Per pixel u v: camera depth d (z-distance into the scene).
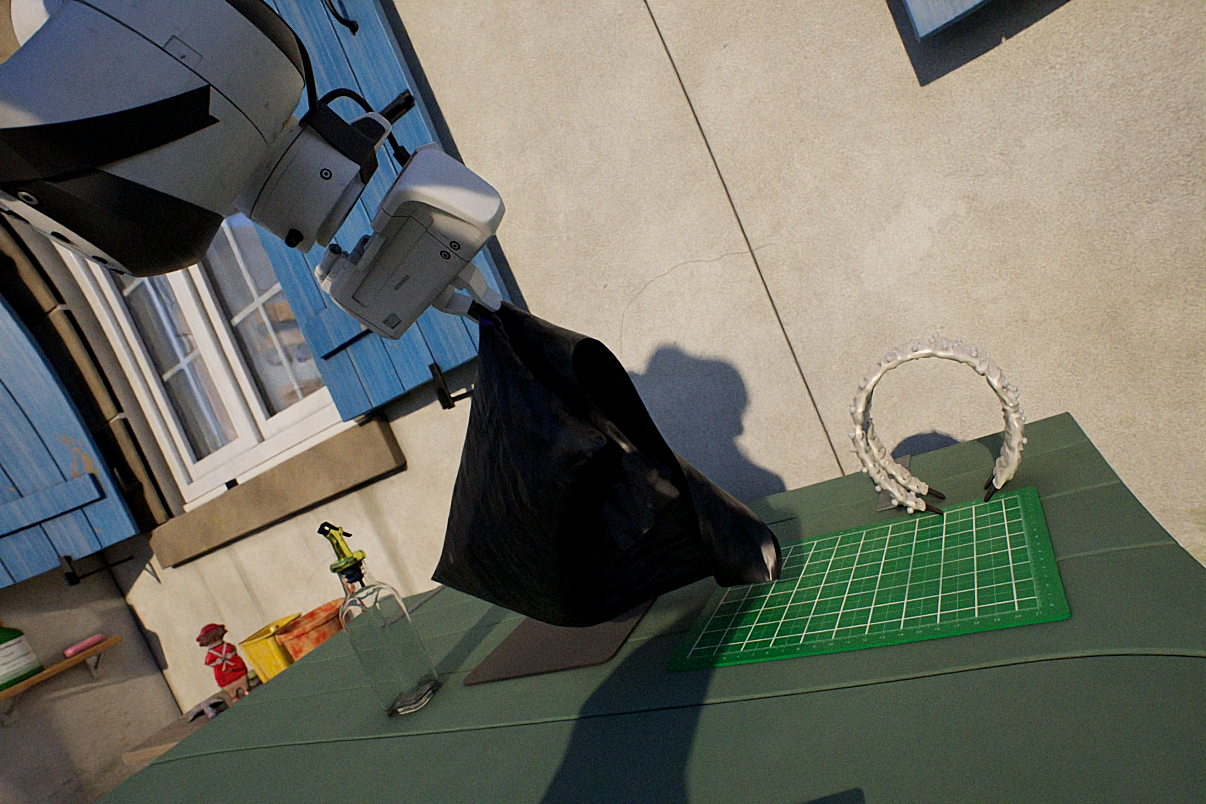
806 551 0.656
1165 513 0.881
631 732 0.481
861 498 0.740
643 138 1.061
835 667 0.450
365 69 1.164
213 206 0.379
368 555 1.623
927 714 0.365
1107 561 0.427
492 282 1.161
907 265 0.942
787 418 1.076
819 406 1.048
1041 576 0.438
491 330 0.546
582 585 0.610
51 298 1.961
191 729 1.519
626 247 1.121
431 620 1.025
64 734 2.084
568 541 0.506
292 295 1.395
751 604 0.594
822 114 0.939
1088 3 0.791
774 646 0.507
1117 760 0.295
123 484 1.975
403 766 0.579
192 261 0.385
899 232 0.935
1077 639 0.370
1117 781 0.287
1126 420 0.871
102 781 2.117
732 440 1.127
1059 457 0.612
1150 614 0.369
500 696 0.640
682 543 0.630
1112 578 0.409
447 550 0.612
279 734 0.799
